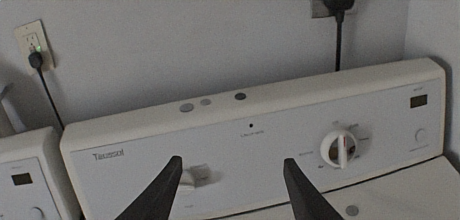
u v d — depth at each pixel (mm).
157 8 614
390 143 596
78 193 527
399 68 595
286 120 548
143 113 551
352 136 554
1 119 588
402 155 609
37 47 589
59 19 576
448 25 589
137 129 519
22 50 583
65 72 641
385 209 545
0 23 541
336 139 549
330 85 566
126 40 636
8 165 494
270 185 575
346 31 723
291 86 574
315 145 569
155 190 118
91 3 577
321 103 550
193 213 567
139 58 664
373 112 571
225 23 661
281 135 554
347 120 567
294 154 567
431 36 657
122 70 670
